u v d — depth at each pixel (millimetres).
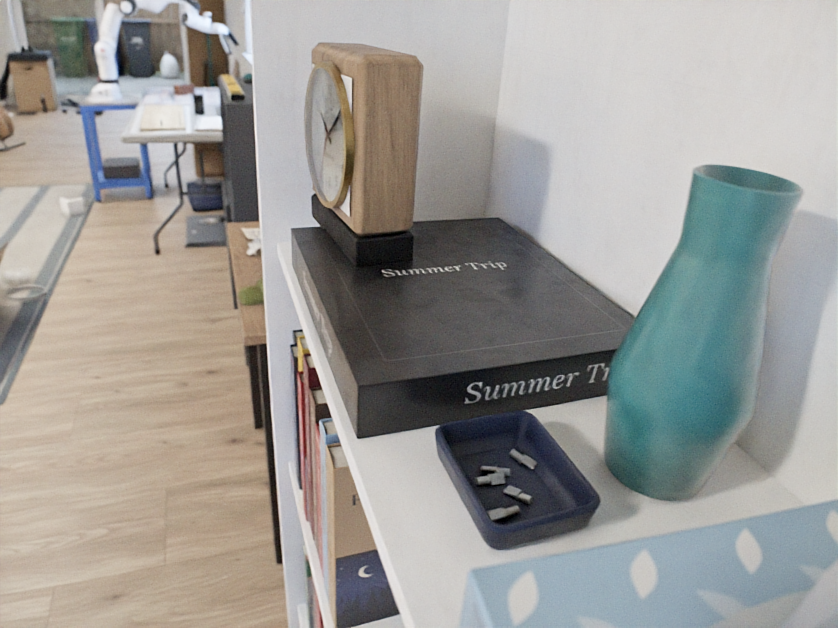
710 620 194
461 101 693
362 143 487
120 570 1512
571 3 549
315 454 628
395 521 333
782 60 350
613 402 353
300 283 585
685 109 431
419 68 476
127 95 4139
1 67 7154
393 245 542
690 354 308
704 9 402
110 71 3869
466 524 334
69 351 2412
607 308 499
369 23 618
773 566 216
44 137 5818
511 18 657
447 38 653
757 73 369
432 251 586
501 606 195
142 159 4080
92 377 2264
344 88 487
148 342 2522
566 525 321
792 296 363
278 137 642
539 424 384
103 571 1503
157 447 1945
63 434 1960
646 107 470
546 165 622
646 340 327
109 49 3757
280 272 718
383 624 639
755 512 355
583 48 540
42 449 1886
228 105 1927
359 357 402
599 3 510
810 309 352
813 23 328
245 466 1901
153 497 1749
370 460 376
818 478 355
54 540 1573
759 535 230
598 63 522
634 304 510
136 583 1482
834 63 319
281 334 759
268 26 586
